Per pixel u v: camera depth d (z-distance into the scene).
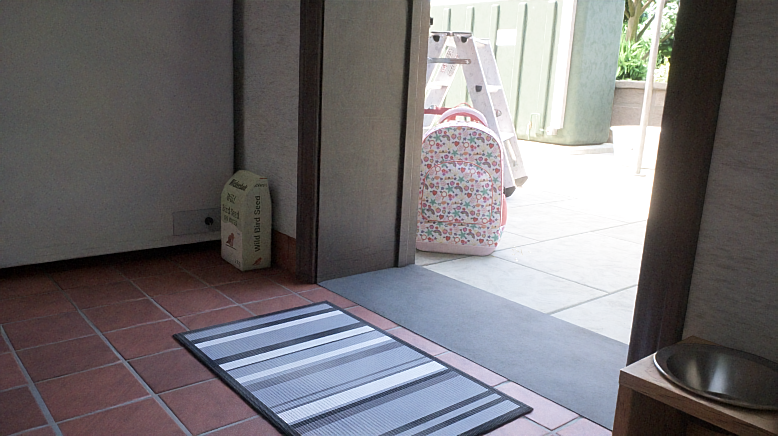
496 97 3.348
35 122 1.516
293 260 1.727
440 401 1.077
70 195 1.599
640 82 5.646
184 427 0.973
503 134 3.207
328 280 1.681
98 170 1.630
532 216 2.661
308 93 1.567
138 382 1.100
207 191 1.834
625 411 0.762
